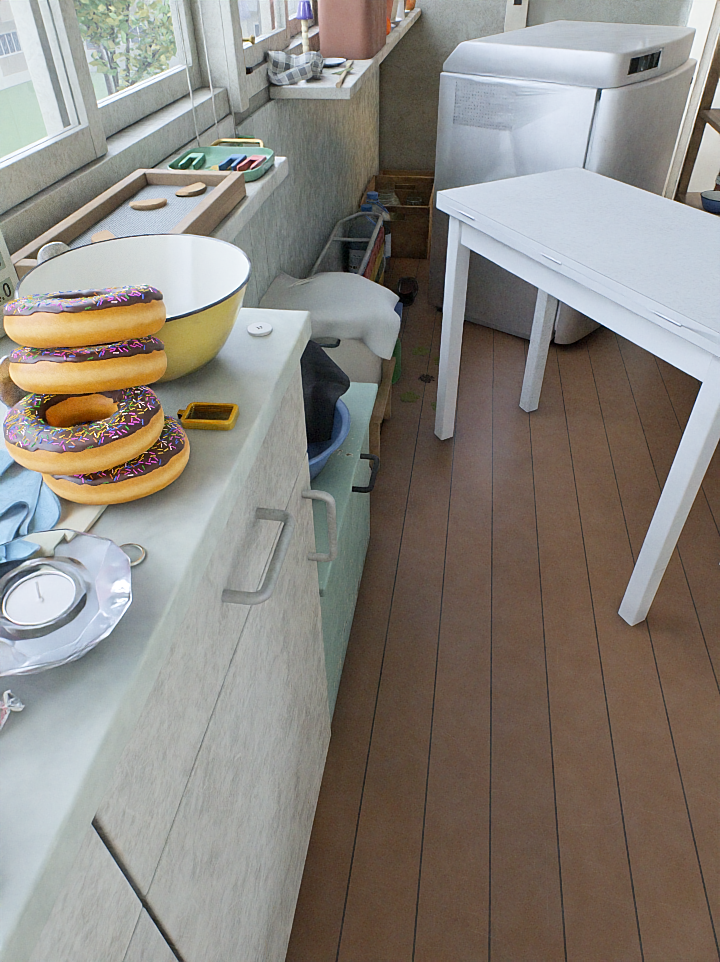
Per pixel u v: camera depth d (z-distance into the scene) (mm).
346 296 1818
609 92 1976
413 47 3419
